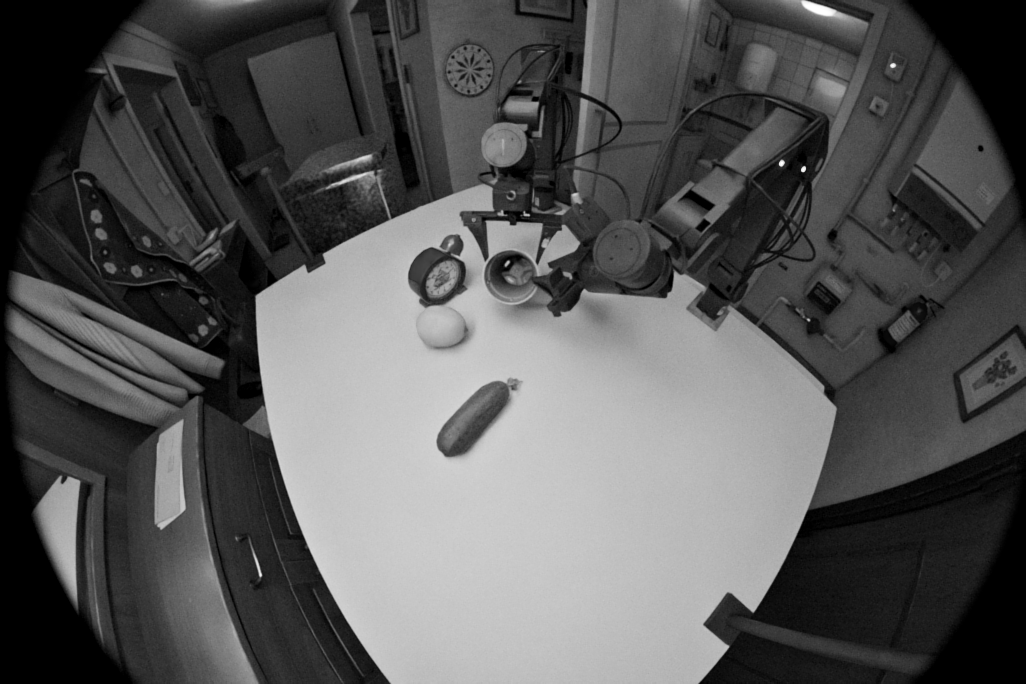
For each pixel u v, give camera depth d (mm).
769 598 612
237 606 206
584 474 375
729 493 341
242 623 190
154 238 468
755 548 284
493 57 1091
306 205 1120
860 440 780
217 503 312
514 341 512
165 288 575
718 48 1746
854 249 885
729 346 504
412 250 686
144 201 512
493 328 529
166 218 682
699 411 425
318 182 1073
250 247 1264
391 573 287
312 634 296
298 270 668
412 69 1126
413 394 449
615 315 549
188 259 846
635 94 1022
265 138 2152
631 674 203
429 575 290
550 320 541
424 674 205
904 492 372
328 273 648
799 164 231
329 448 386
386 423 417
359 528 319
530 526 334
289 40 1479
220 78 1254
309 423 409
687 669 195
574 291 359
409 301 575
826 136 177
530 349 501
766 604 597
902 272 679
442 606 266
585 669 214
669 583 276
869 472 607
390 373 472
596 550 312
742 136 2422
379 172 1173
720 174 239
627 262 247
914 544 234
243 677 122
